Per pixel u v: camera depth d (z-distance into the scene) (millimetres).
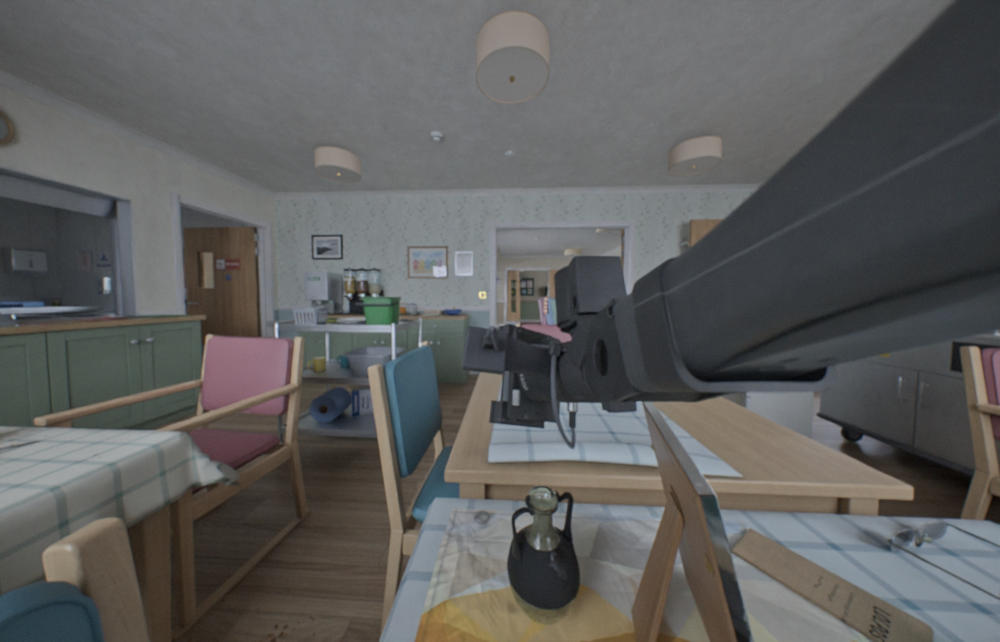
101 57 1691
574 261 257
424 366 1058
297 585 1062
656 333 116
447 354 3472
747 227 78
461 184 3597
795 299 68
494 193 3796
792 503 591
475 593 335
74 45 1610
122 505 604
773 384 105
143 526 669
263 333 3908
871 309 62
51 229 4140
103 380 1996
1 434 719
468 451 653
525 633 296
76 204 2267
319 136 2523
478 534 418
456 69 1775
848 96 2005
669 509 280
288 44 1601
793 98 2027
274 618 953
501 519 447
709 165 2607
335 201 3939
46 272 4026
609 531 424
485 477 578
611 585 345
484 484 608
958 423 1540
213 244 3834
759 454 643
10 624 180
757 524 440
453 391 3232
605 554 386
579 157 2893
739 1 1362
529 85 1624
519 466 596
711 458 600
